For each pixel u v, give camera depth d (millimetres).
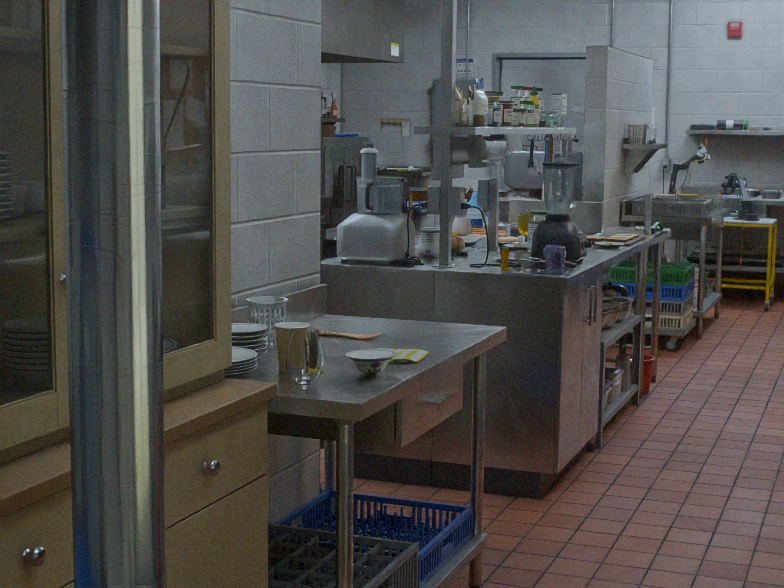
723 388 7271
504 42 11978
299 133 3976
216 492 2667
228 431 2702
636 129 8918
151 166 316
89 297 313
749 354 8370
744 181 10696
